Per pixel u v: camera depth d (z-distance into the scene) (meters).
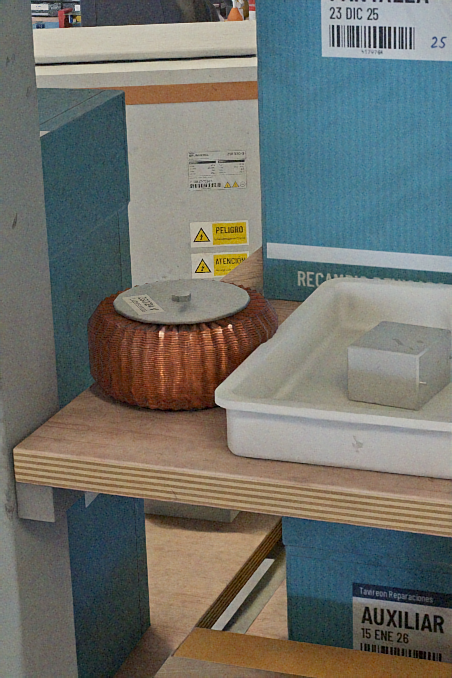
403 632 1.004
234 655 0.930
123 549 1.100
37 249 0.822
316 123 0.960
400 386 0.824
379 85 0.940
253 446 0.782
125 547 1.103
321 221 0.978
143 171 2.655
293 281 0.996
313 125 0.961
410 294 0.924
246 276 1.051
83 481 0.801
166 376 0.828
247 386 0.805
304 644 0.939
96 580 1.058
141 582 1.137
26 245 0.811
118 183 1.044
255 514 1.321
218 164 2.656
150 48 2.689
